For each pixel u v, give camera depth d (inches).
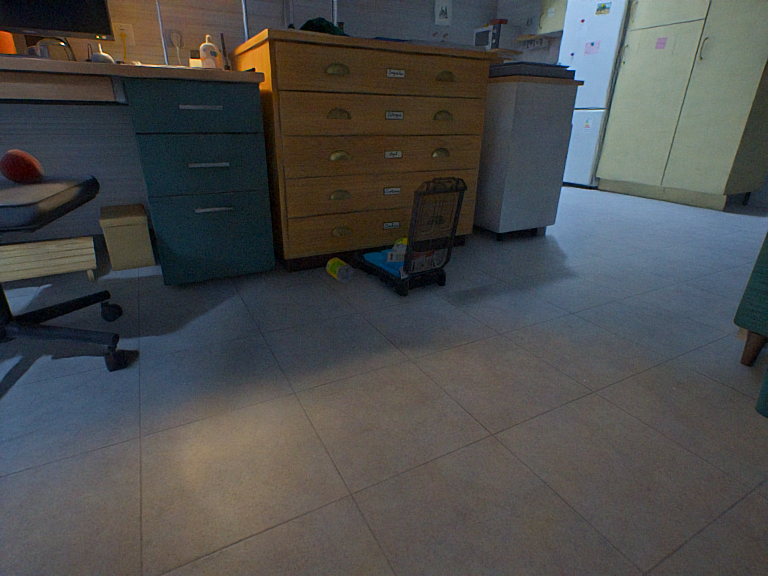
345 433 34.93
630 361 46.03
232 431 34.93
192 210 58.31
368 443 33.92
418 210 55.33
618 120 142.69
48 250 66.15
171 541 25.92
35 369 42.76
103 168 75.04
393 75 64.55
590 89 146.71
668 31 125.19
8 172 38.90
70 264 64.06
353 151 65.86
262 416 36.72
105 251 78.68
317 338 49.60
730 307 59.78
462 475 31.06
